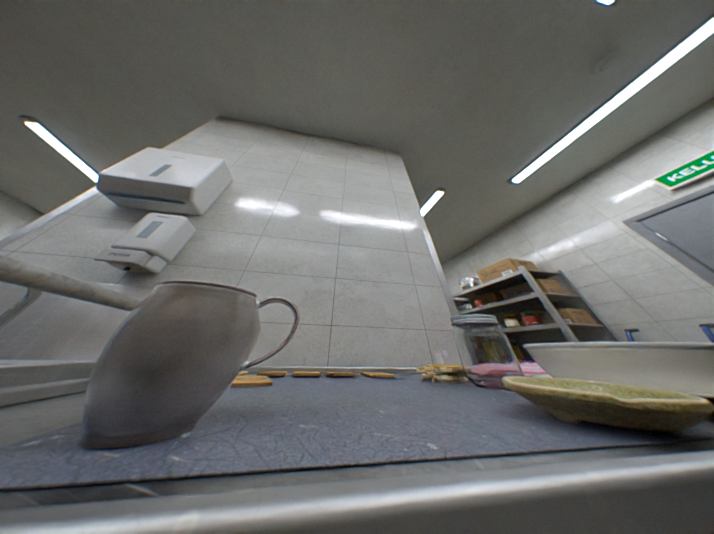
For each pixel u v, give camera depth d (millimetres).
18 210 2287
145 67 1172
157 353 105
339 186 1080
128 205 695
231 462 83
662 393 151
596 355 212
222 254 653
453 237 2802
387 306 641
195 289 132
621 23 979
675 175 1306
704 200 1215
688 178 1257
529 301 1850
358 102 1313
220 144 1138
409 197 1148
